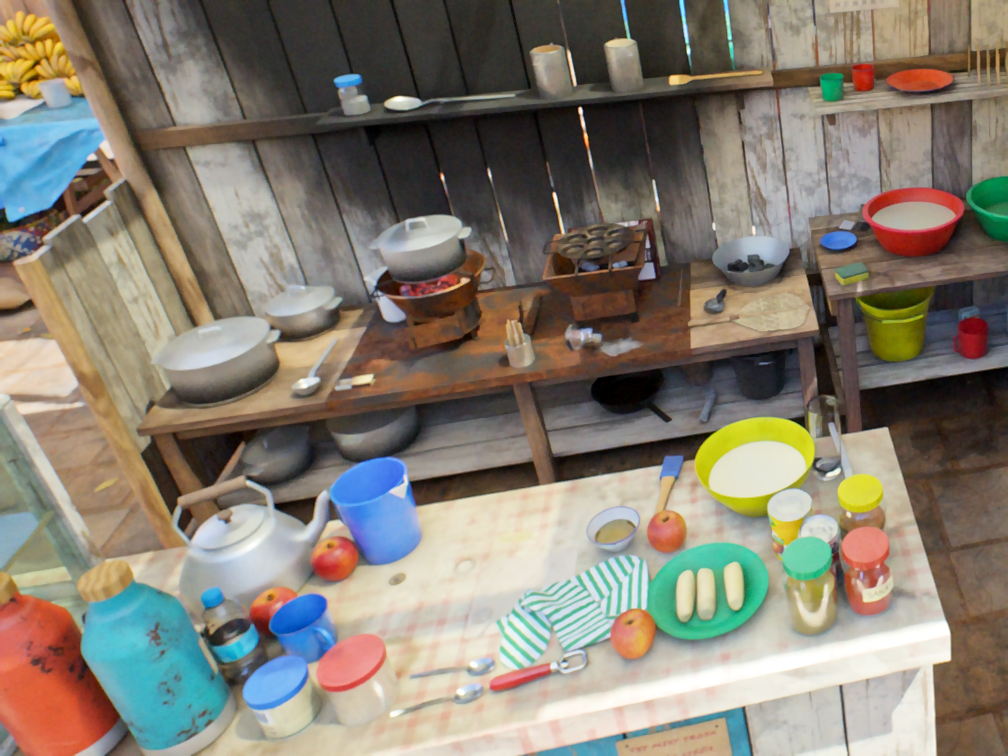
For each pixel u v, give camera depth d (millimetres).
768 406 3223
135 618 1240
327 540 1606
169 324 2925
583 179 3193
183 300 3003
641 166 3220
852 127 3334
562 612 1518
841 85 3043
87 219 2626
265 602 1490
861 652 1453
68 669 1273
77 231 2574
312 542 1624
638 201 3272
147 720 1278
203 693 1323
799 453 1788
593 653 1464
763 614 1522
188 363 2624
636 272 2904
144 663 1247
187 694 1301
